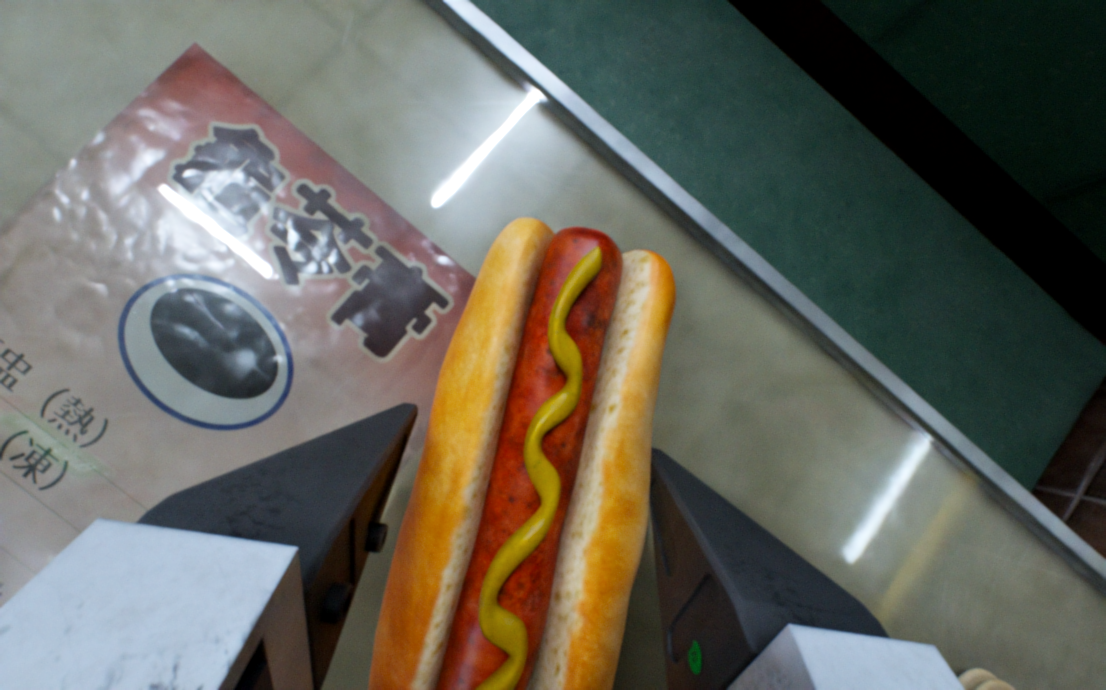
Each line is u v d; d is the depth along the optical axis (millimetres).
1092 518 457
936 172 555
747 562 81
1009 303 515
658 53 484
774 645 61
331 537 65
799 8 509
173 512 63
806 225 492
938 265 507
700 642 78
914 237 506
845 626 71
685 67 487
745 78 494
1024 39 373
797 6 509
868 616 74
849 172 502
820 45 526
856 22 446
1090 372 522
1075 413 516
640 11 485
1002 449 503
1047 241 533
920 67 441
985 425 502
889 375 162
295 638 58
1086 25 344
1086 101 379
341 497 74
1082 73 367
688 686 79
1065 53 364
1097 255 471
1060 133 408
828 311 489
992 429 503
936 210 511
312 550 62
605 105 474
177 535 50
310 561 61
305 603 59
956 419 499
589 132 157
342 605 67
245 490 70
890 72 500
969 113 444
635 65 480
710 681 73
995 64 399
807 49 540
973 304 510
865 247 498
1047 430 511
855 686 54
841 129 504
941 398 498
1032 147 432
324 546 63
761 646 65
